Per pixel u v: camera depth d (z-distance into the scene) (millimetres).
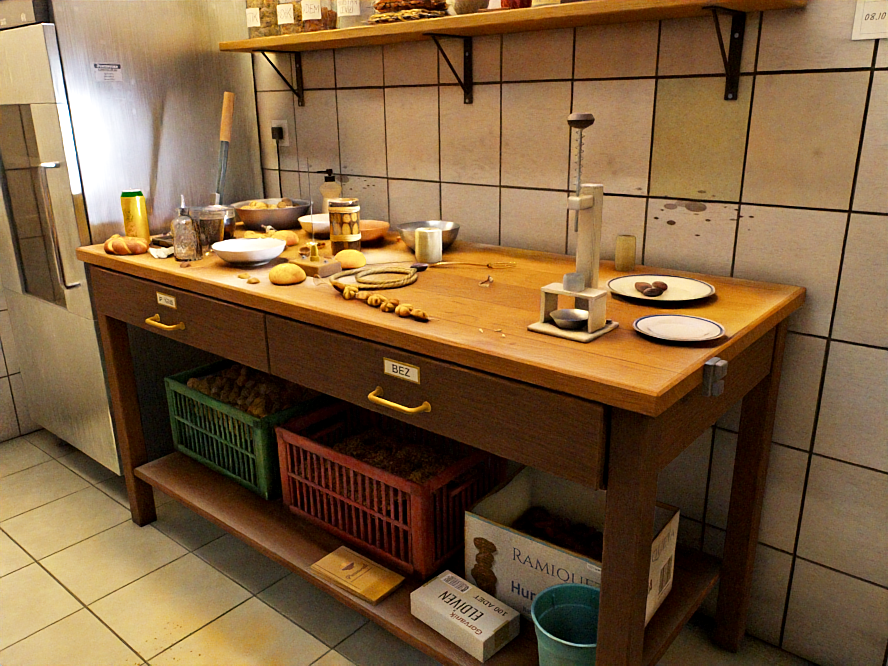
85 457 2604
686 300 1323
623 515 1014
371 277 1544
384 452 1879
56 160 1974
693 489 1690
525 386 1050
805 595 1576
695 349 1069
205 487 1990
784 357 1480
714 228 1509
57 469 2522
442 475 1557
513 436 1086
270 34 2081
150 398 2262
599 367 1003
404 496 1662
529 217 1798
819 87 1321
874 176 1300
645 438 963
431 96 1904
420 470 1740
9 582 1924
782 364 1486
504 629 1379
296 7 1990
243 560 2000
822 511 1507
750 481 1504
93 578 1934
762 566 1625
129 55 2013
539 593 1297
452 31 1637
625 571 1036
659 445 1003
